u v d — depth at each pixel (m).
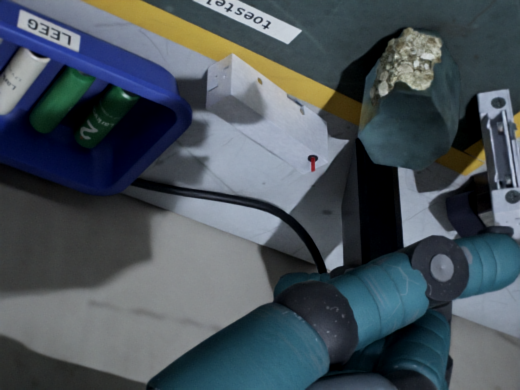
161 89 0.457
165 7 0.448
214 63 0.480
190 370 0.214
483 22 0.453
